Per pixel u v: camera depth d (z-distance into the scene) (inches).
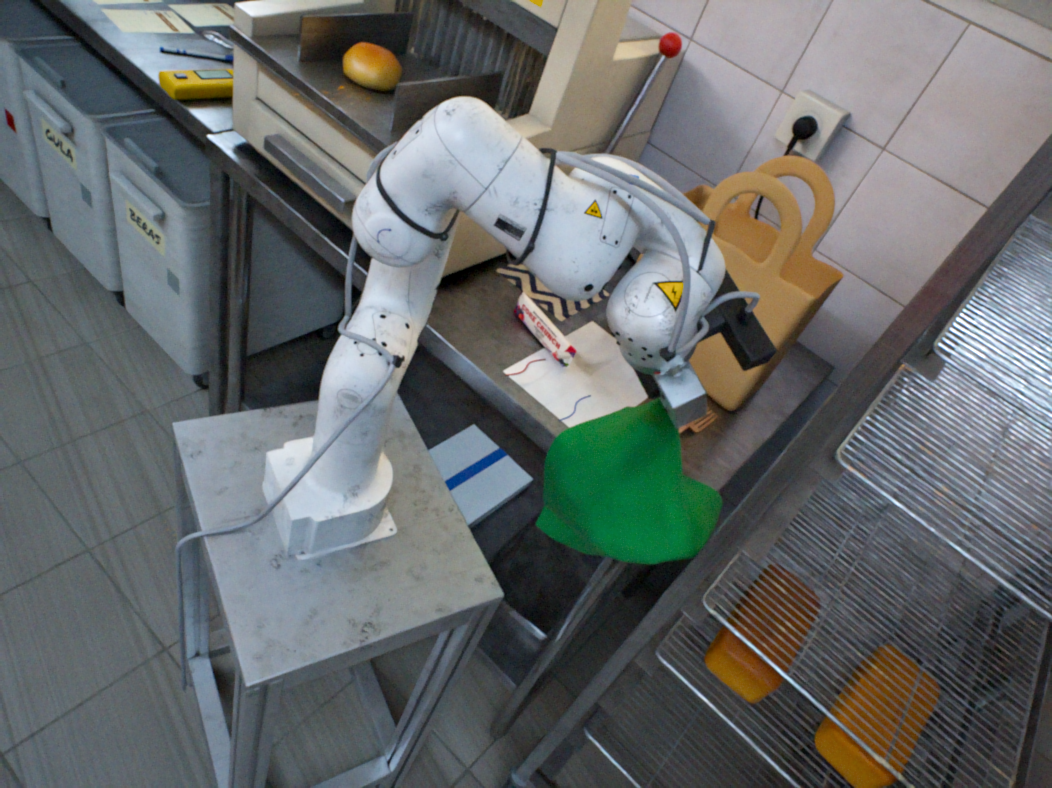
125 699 54.77
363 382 28.70
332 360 29.28
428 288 31.61
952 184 45.03
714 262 24.95
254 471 36.74
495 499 67.51
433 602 34.55
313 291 78.62
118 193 66.41
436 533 37.37
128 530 64.22
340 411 29.67
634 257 56.13
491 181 22.11
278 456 34.21
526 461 73.46
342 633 32.16
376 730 53.33
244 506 35.17
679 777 63.26
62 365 74.49
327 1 48.24
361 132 39.78
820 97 47.35
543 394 41.55
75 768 50.86
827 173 49.39
